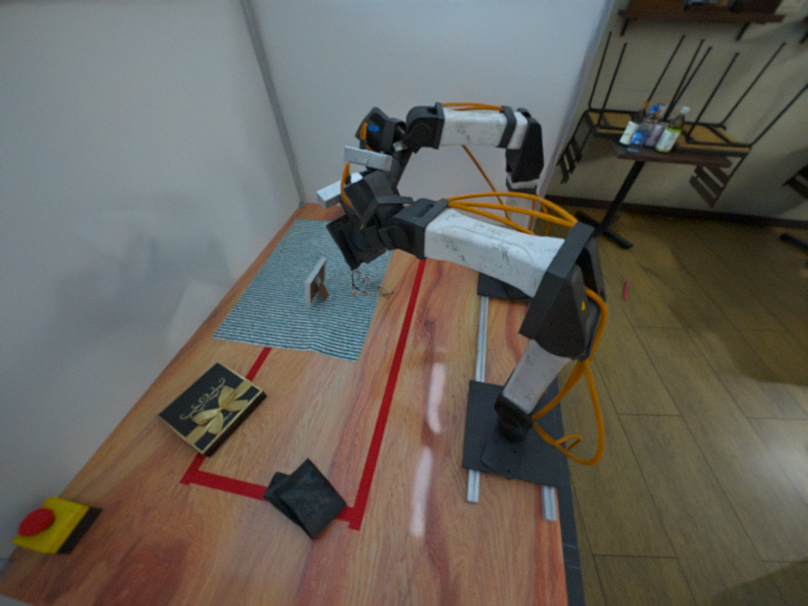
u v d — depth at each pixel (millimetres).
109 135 589
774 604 1071
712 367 1693
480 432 659
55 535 515
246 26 874
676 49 1826
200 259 840
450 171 1092
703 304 2002
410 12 800
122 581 518
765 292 2079
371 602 503
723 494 1291
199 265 840
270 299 938
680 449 1408
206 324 878
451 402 730
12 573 523
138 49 615
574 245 336
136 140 637
